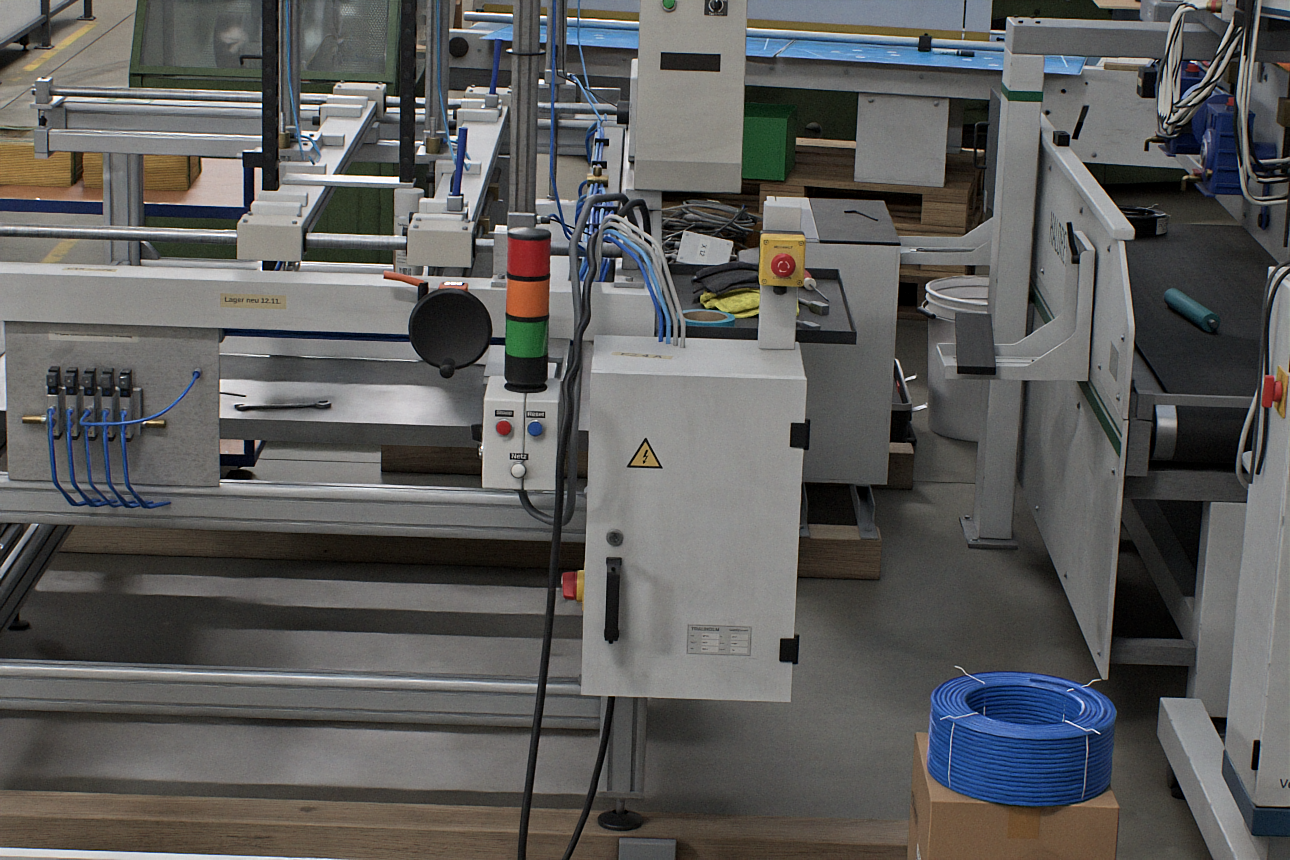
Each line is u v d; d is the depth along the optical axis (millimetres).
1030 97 6879
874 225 7133
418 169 9721
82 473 4979
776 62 9376
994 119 7828
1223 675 5904
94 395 4891
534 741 4662
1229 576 5849
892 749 5823
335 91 6447
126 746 5701
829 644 6416
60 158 6979
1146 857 5346
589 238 4884
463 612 6540
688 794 5562
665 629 4722
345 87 6458
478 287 4880
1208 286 6815
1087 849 4653
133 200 6648
